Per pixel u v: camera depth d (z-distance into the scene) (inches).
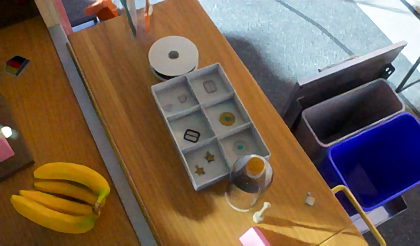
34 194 29.51
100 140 34.67
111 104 34.88
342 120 70.63
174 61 36.07
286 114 58.35
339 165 69.33
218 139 32.41
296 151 33.69
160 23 39.89
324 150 57.72
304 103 57.64
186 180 31.83
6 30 40.30
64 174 30.46
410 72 67.27
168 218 30.21
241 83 36.82
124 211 31.79
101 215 31.48
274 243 29.73
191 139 33.49
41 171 29.87
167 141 33.44
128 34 38.94
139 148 32.96
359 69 55.43
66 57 38.89
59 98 36.61
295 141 34.16
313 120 62.37
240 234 29.93
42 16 39.10
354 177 72.82
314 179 32.51
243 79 37.06
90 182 30.48
